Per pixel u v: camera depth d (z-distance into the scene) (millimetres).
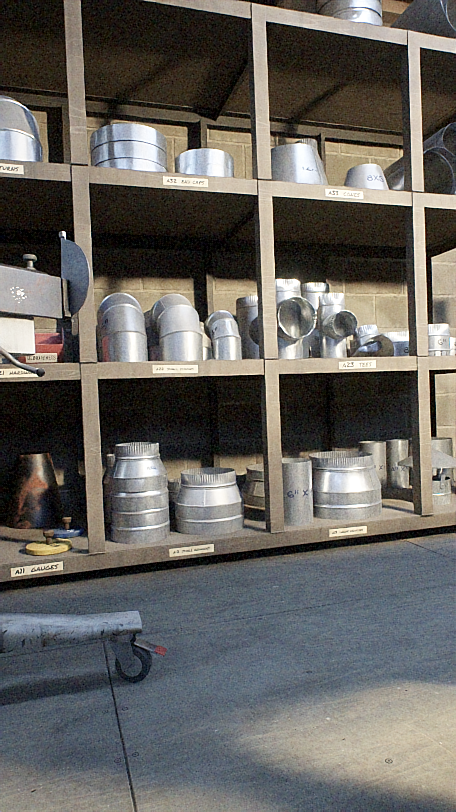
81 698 1087
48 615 1135
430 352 2175
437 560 1865
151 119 2576
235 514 1963
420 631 1327
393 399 2972
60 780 854
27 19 1910
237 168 2700
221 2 1844
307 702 1043
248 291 2728
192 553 1841
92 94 2394
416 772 842
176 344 1880
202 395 2665
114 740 949
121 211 2151
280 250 2706
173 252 2618
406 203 2061
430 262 2915
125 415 2560
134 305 1908
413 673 1134
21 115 1788
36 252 2437
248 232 2496
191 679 1144
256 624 1404
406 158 2087
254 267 2733
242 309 2412
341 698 1052
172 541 1858
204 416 2669
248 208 2173
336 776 840
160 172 1793
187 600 1588
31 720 1019
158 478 1876
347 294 2888
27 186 1866
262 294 1895
